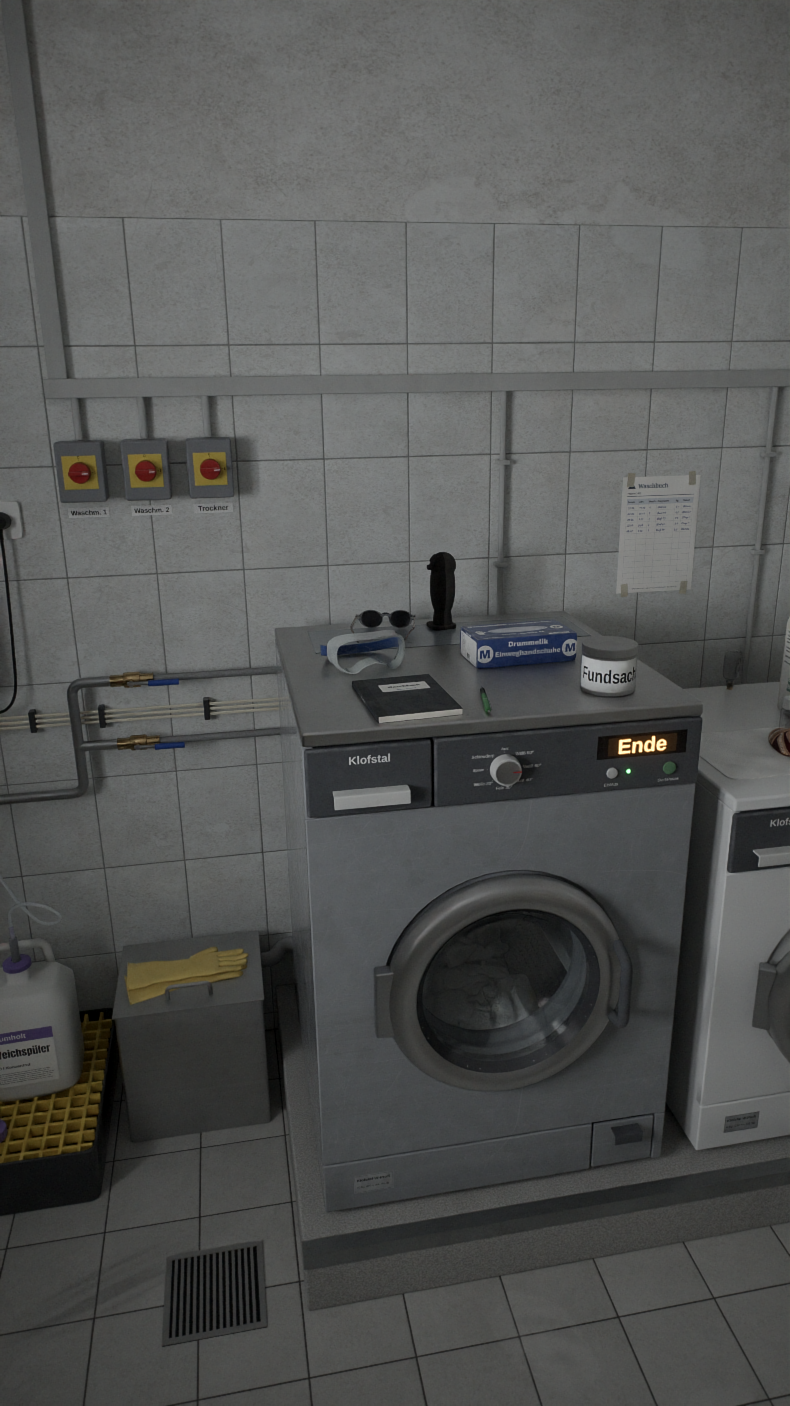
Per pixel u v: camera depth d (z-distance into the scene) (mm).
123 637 2283
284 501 2254
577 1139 1974
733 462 2437
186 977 2322
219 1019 2250
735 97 2164
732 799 1789
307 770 1595
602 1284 1940
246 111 1990
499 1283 1945
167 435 2159
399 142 2063
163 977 2311
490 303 2202
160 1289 1942
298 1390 1745
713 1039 1959
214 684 2362
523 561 2414
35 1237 2063
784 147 2218
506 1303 1903
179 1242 2047
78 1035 2309
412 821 1669
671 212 2216
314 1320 1874
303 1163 2056
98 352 2079
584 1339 1830
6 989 2212
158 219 2021
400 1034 1753
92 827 2419
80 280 2029
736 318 2322
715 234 2249
